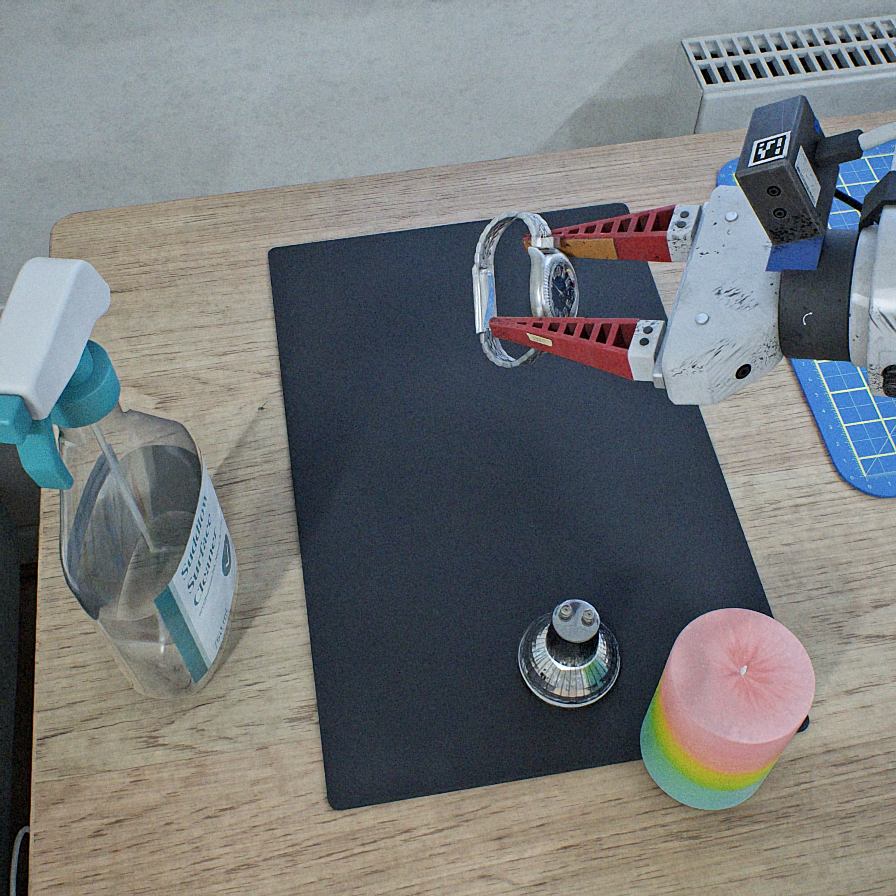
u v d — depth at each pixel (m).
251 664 0.640
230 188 1.054
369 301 0.782
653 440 0.716
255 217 0.831
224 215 0.833
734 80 0.931
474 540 0.679
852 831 0.585
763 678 0.523
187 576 0.559
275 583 0.668
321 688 0.629
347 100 0.994
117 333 0.773
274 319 0.778
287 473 0.710
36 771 0.608
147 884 0.576
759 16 0.991
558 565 0.669
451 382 0.743
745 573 0.664
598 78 1.019
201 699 0.629
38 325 0.421
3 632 1.220
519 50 0.980
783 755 0.607
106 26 0.896
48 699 0.630
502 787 0.600
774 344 0.511
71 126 0.968
